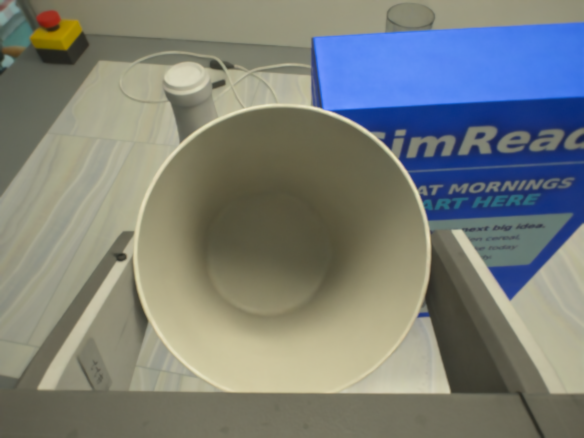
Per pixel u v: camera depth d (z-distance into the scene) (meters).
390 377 0.440
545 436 0.054
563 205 0.306
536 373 0.074
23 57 0.823
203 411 0.058
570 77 0.233
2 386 0.453
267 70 0.759
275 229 0.210
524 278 0.403
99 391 0.061
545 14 0.666
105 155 0.651
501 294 0.093
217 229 0.208
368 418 0.057
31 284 0.525
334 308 0.171
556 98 0.224
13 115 0.720
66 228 0.573
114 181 0.619
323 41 0.264
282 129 0.131
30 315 0.500
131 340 0.109
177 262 0.149
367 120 0.233
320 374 0.121
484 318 0.087
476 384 0.087
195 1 0.759
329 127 0.123
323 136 0.131
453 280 0.100
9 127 0.702
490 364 0.080
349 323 0.147
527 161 0.265
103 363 0.092
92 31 0.851
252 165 0.166
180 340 0.115
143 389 0.445
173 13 0.786
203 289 0.179
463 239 0.113
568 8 0.653
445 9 0.690
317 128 0.127
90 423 0.057
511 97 0.226
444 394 0.059
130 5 0.788
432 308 0.115
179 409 0.058
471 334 0.089
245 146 0.141
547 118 0.236
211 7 0.763
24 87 0.765
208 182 0.155
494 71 0.239
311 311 0.189
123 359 0.103
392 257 0.137
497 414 0.056
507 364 0.077
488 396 0.059
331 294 0.187
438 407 0.058
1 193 0.617
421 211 0.116
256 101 0.709
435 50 0.253
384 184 0.130
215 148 0.130
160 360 0.462
